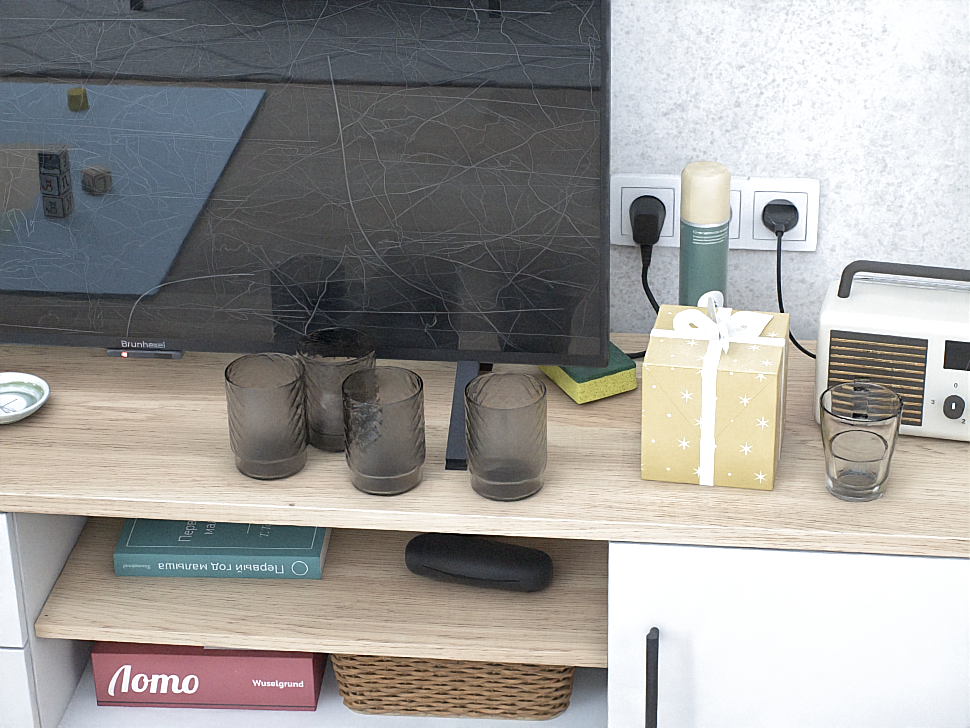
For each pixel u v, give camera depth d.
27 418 2.492
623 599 2.328
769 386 2.279
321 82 2.321
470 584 2.496
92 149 2.384
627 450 2.408
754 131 2.534
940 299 2.393
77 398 2.528
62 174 2.401
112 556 2.578
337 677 2.565
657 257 2.616
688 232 2.444
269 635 2.439
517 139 2.324
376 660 2.534
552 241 2.370
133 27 2.318
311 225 2.394
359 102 2.326
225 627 2.453
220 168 2.377
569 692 2.570
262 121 2.348
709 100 2.524
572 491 2.339
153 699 2.593
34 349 2.630
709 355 2.305
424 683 2.541
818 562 2.281
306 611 2.476
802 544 2.274
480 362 2.445
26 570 2.436
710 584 2.307
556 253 2.376
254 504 2.330
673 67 2.511
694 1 2.475
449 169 2.347
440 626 2.447
